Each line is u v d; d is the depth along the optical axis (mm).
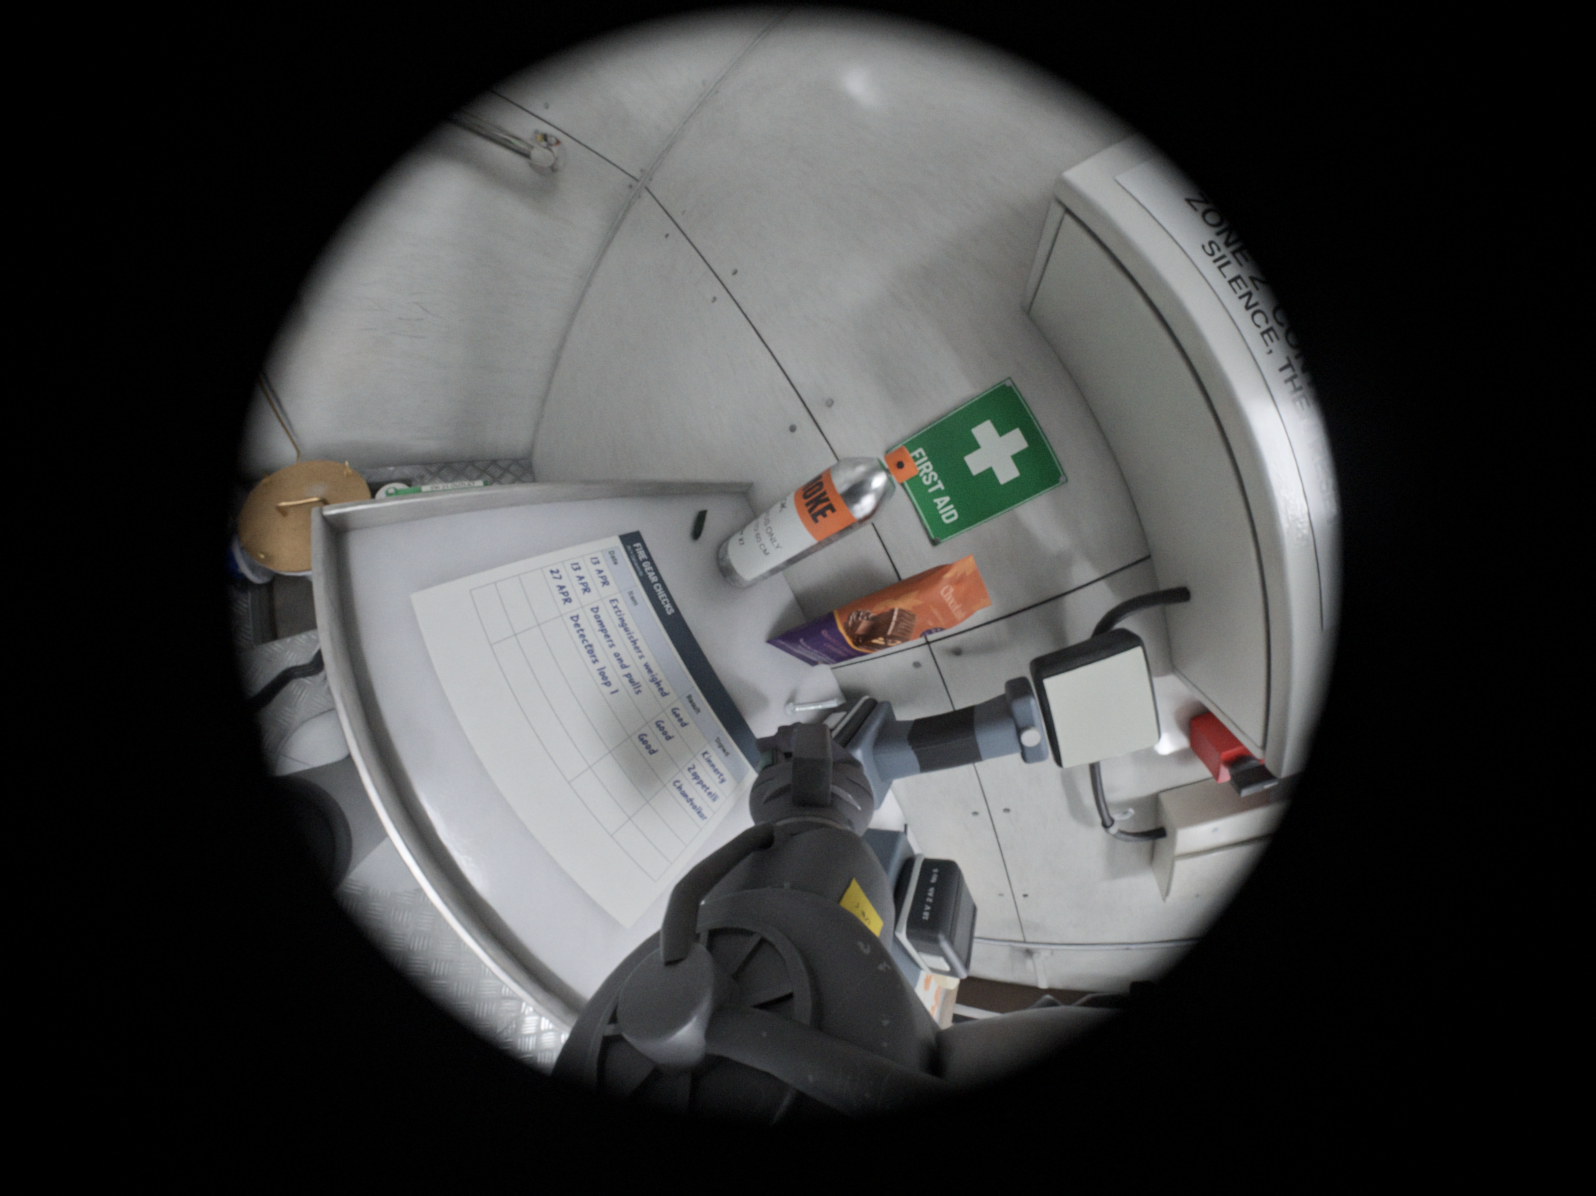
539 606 134
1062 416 163
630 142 234
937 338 200
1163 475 101
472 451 694
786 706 254
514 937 52
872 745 217
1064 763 137
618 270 411
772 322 278
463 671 92
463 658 94
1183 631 115
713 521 288
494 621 112
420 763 64
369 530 73
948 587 182
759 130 193
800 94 147
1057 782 206
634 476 483
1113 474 150
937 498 235
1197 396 57
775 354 287
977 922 283
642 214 344
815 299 246
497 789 85
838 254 217
